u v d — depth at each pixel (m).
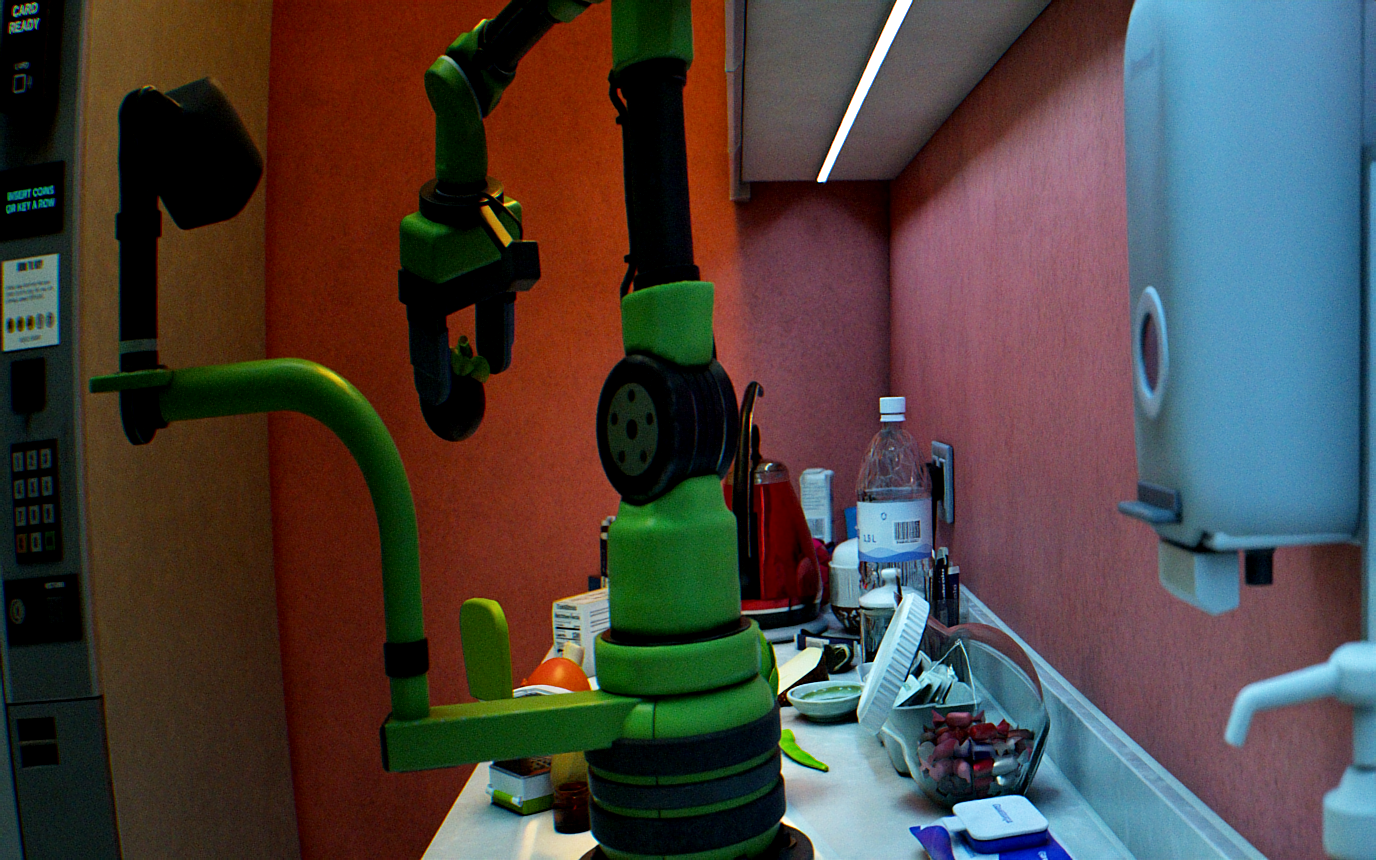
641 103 0.760
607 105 2.218
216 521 1.639
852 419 2.508
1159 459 0.641
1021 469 1.414
